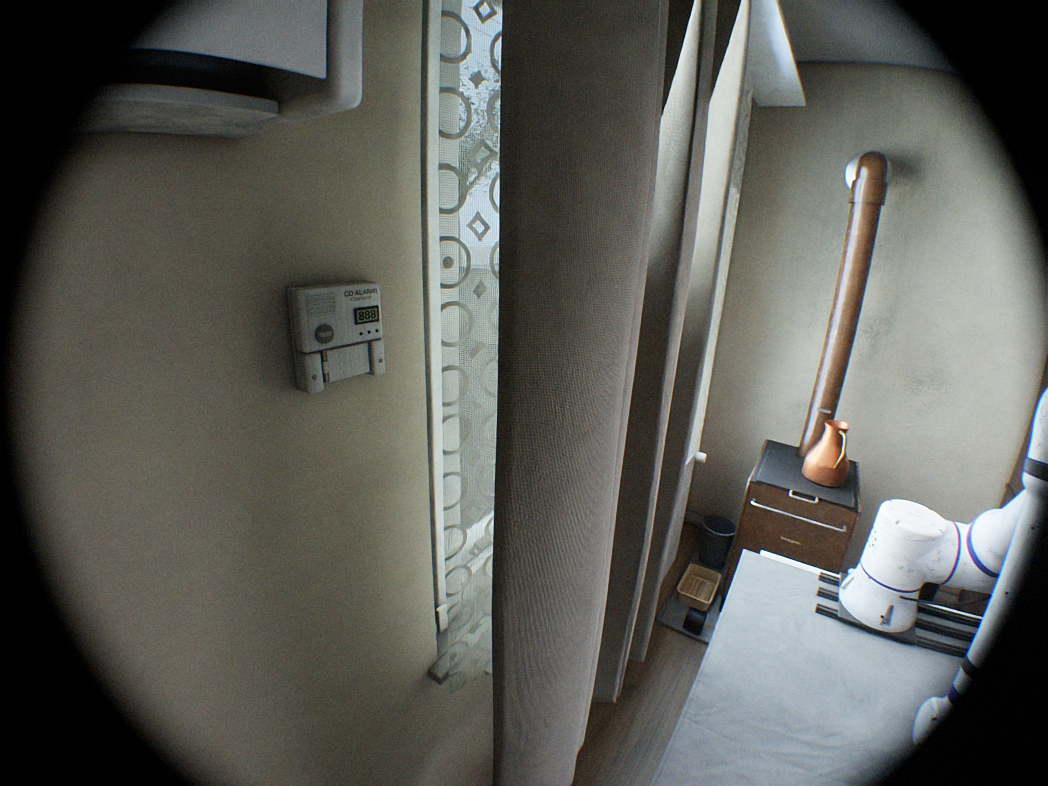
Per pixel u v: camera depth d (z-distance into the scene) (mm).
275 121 343
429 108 631
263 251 461
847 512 1686
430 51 606
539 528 481
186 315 411
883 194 1671
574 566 525
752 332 2367
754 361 2396
